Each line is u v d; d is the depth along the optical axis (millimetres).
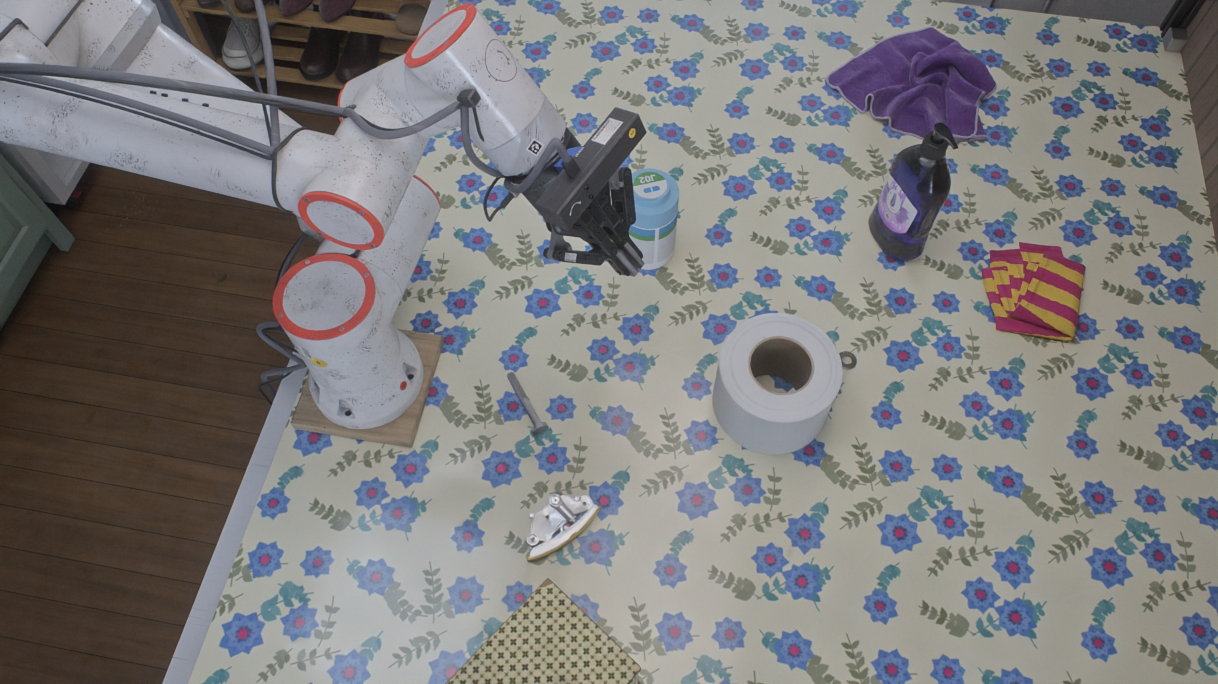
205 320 2168
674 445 1215
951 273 1348
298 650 1086
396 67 842
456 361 1278
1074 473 1194
